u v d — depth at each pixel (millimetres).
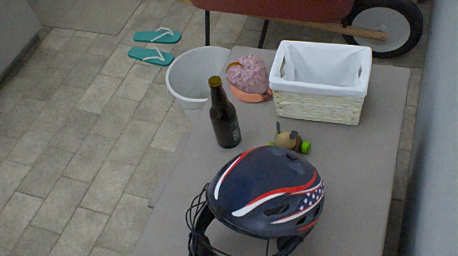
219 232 1026
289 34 2230
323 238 985
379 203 1019
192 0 1784
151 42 2322
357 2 1850
